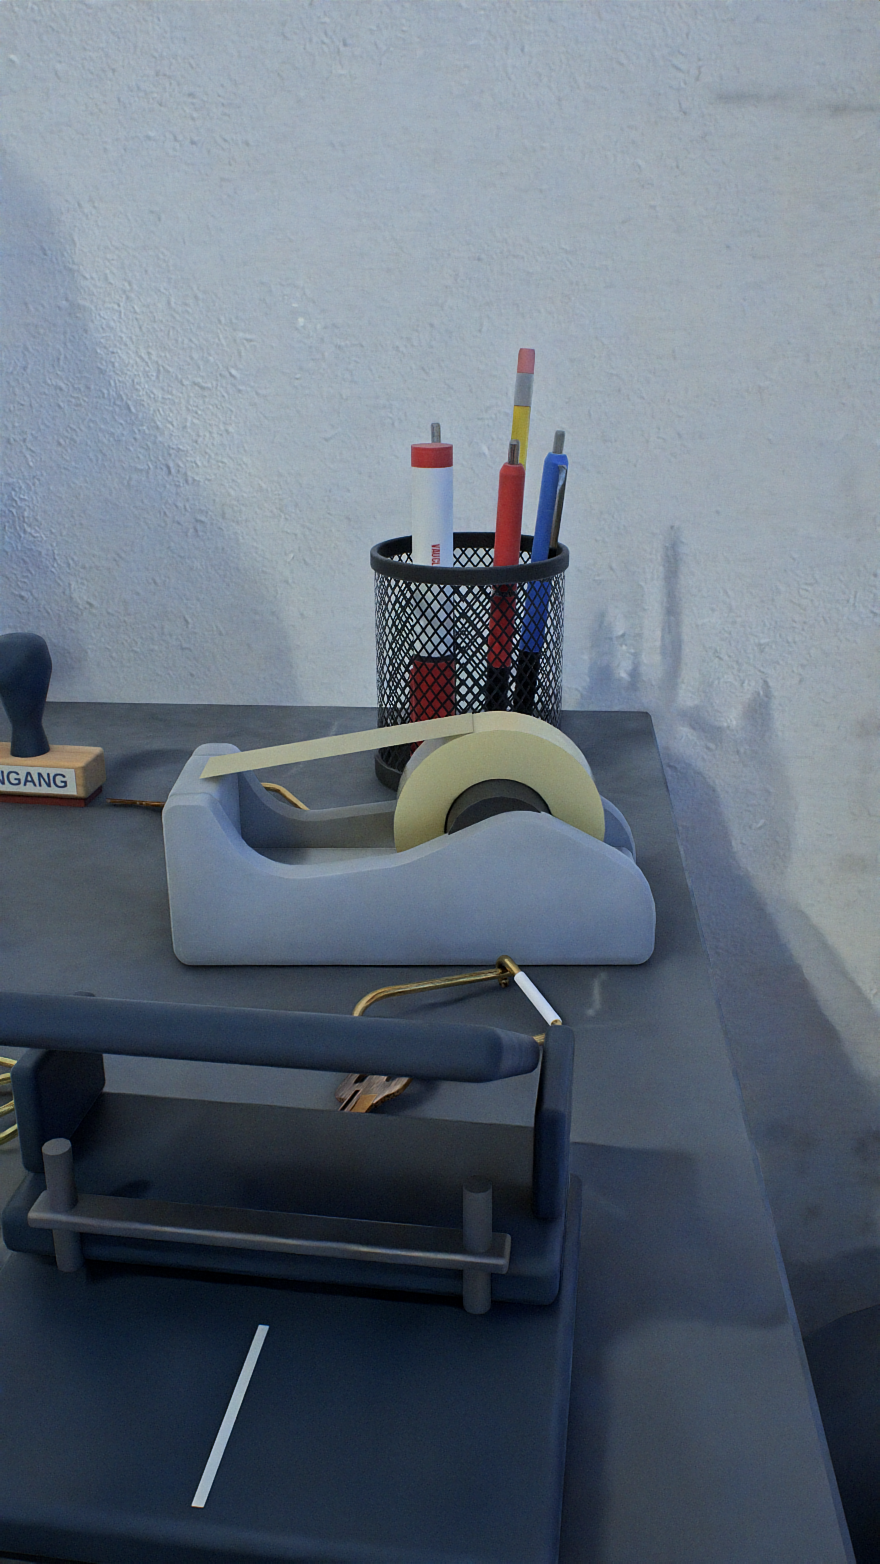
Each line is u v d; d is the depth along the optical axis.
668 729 0.688
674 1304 0.275
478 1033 0.183
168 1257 0.255
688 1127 0.332
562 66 0.586
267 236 0.620
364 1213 0.257
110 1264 0.267
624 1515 0.227
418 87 0.594
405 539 0.569
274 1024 0.186
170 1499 0.215
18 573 0.686
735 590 0.660
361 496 0.659
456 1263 0.240
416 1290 0.249
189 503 0.667
